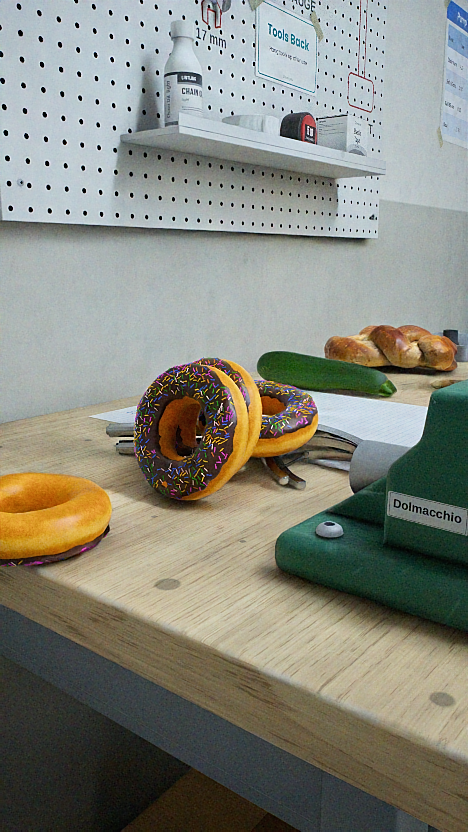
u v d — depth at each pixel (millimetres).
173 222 943
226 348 1103
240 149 915
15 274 788
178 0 897
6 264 778
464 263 1839
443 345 1086
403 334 1113
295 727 307
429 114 1560
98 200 839
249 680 320
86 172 820
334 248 1318
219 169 1002
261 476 592
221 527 479
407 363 1104
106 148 838
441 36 1556
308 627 349
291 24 1086
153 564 421
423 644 334
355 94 1263
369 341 1143
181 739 448
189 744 444
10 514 416
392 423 780
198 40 935
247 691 322
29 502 474
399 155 1474
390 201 1470
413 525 367
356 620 356
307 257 1250
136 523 486
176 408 546
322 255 1289
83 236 856
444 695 295
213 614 362
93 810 1004
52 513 418
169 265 979
